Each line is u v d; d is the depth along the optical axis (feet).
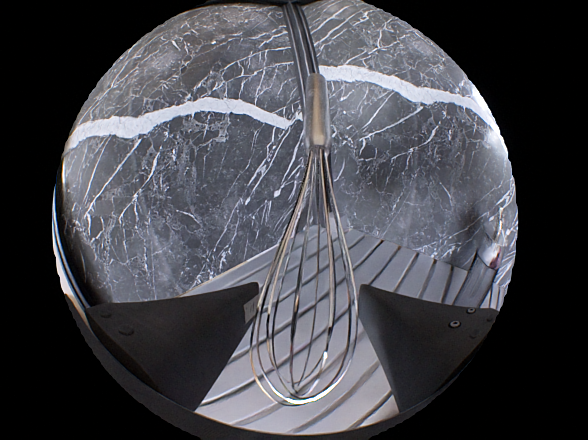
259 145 1.150
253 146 1.127
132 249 0.800
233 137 1.028
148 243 0.861
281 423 0.361
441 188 0.833
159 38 0.429
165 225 0.909
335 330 0.744
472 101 0.374
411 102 0.760
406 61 0.612
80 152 0.429
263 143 1.163
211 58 0.755
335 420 0.342
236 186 1.132
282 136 1.236
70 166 0.382
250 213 1.244
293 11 0.748
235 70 0.879
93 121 0.429
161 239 0.909
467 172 0.650
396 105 0.846
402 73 0.692
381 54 0.706
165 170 0.838
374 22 0.519
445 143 0.708
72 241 0.484
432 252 0.997
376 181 1.187
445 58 0.302
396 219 1.163
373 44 0.690
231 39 0.757
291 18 0.842
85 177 0.512
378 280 0.965
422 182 0.925
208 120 0.903
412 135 0.859
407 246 1.151
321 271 1.161
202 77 0.781
